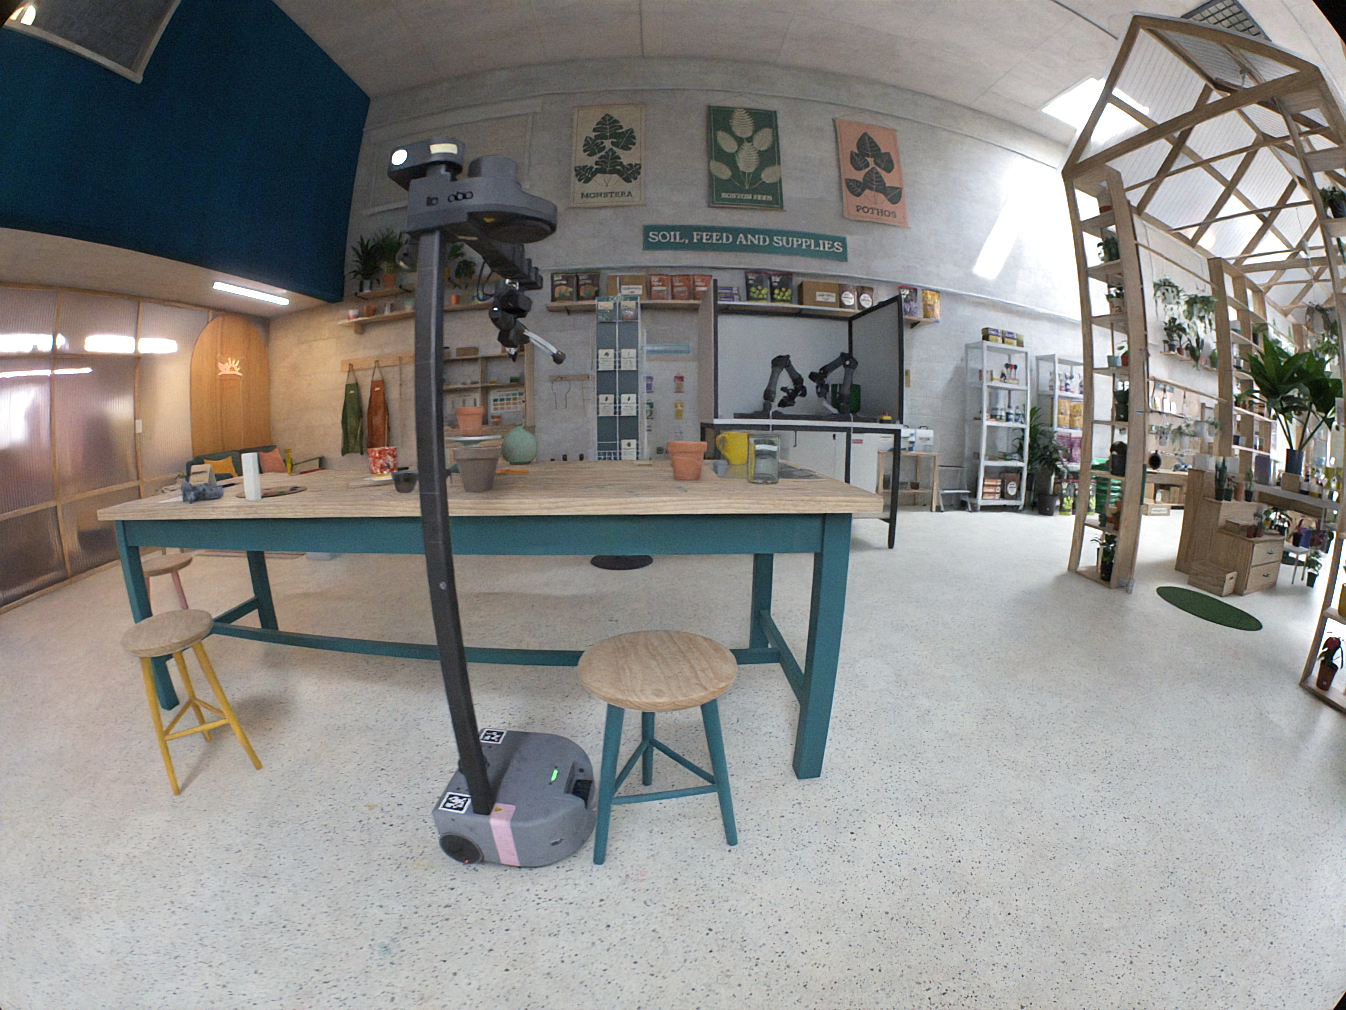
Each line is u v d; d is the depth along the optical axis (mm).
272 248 3403
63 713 872
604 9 3422
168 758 829
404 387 5062
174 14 971
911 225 4826
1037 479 5434
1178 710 1135
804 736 1199
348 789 1076
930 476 5229
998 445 5341
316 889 725
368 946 626
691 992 626
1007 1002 464
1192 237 2312
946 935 665
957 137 4561
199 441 3792
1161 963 357
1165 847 639
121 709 1070
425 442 747
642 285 4705
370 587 2705
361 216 4629
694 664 966
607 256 4868
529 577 2983
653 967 683
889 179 4687
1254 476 2271
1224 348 2452
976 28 2889
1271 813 493
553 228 772
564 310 4948
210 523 1063
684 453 1262
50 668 1076
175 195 2024
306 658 1771
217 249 2684
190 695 1039
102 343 3301
